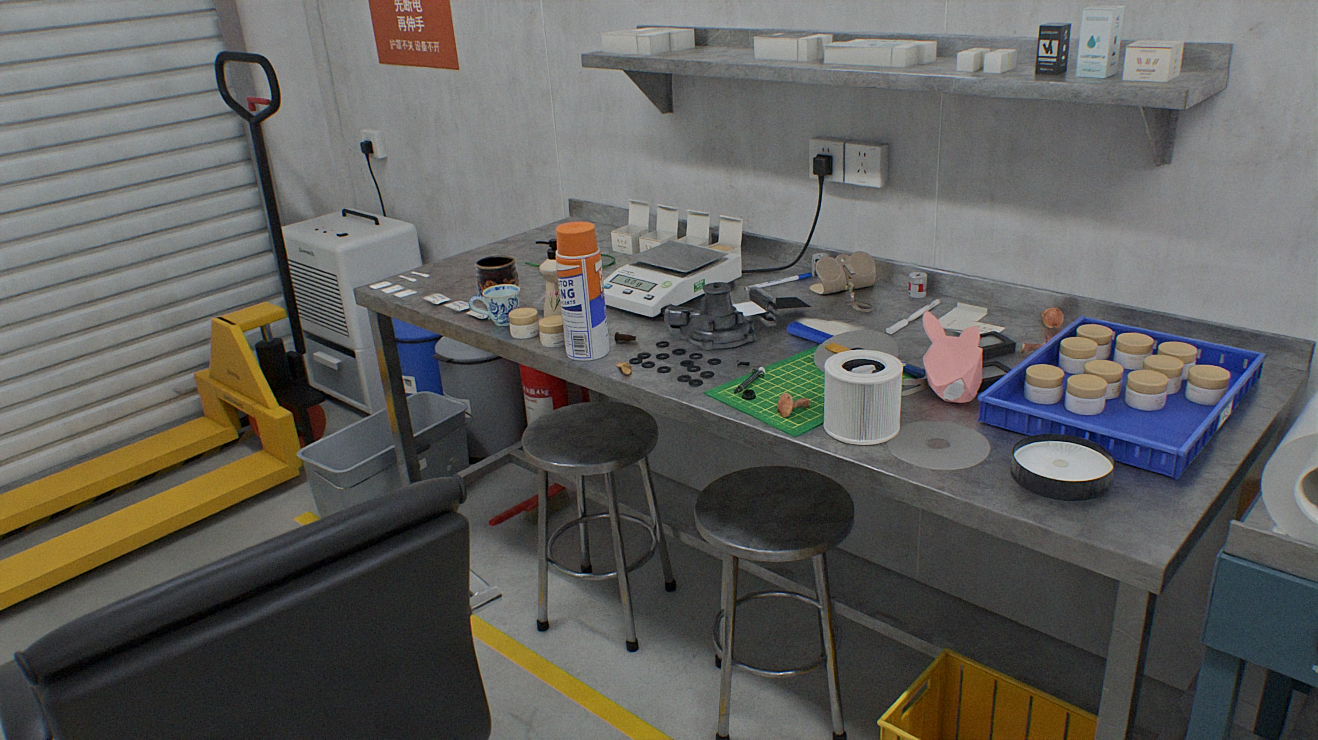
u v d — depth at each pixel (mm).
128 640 1045
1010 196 1928
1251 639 1171
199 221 3209
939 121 1974
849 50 1886
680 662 2213
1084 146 1802
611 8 2450
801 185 2251
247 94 3185
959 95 1926
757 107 2257
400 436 2477
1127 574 1245
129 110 2981
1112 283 1854
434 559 1255
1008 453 1477
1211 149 1664
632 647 2248
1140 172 1752
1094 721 1692
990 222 1974
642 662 2220
